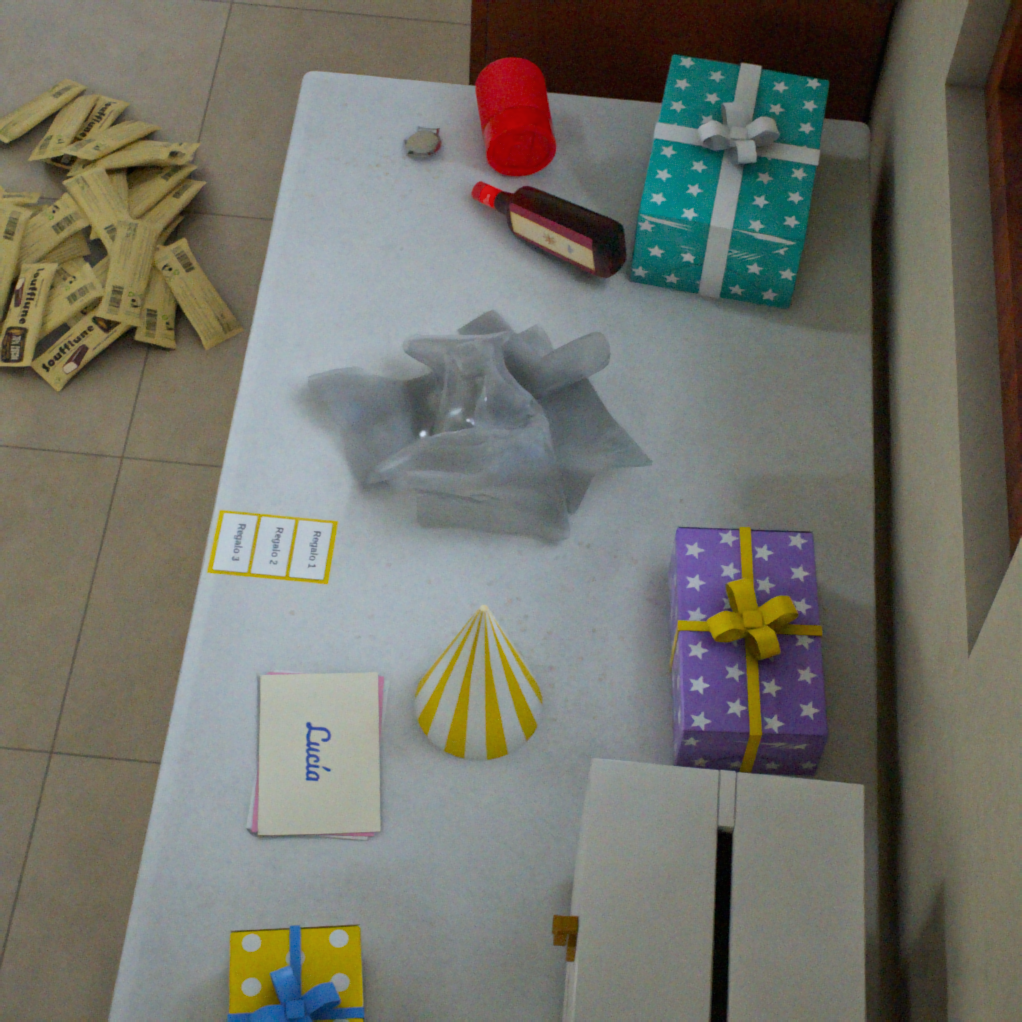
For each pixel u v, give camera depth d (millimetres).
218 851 1694
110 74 3232
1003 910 1351
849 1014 1418
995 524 1606
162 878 1679
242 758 1743
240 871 1685
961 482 1627
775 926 1452
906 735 1757
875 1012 1642
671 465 1932
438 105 2181
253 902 1671
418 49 3293
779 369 2002
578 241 2004
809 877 1474
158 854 1690
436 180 2121
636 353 2006
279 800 1719
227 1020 1552
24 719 2594
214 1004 1622
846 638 1835
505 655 1695
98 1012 2386
